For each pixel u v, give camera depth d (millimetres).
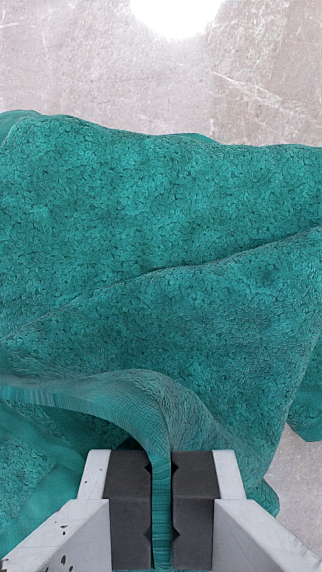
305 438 213
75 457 185
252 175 186
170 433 103
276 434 189
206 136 205
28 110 190
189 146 179
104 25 200
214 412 182
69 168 171
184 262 187
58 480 189
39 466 190
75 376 152
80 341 164
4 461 195
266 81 210
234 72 208
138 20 201
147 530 86
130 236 181
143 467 90
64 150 169
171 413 110
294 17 209
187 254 187
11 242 183
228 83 208
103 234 180
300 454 228
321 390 200
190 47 205
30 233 182
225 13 205
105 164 171
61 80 200
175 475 88
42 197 177
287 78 211
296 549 69
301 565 66
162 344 181
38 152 170
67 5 197
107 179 173
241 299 167
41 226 181
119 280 184
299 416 210
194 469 89
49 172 173
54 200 177
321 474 230
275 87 211
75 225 179
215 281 167
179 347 182
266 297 166
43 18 197
